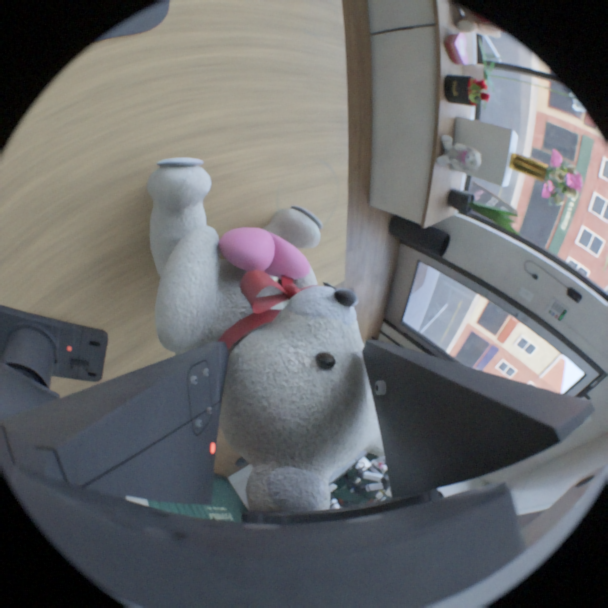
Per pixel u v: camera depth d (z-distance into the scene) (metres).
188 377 0.063
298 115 0.203
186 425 0.057
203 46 0.103
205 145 0.171
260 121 0.186
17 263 0.098
